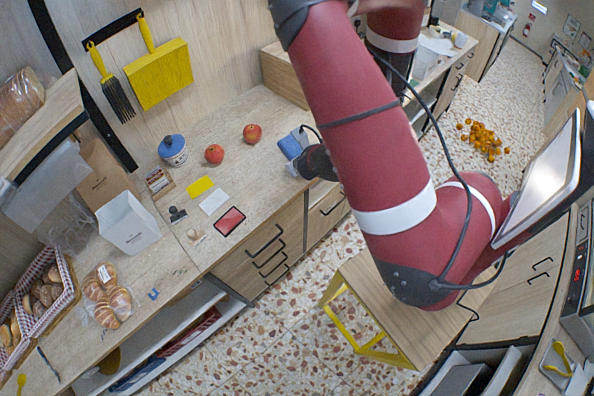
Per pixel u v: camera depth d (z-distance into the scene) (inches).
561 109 69.86
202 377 46.43
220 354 49.75
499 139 79.69
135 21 19.95
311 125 35.91
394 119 8.99
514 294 33.83
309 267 60.80
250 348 50.74
